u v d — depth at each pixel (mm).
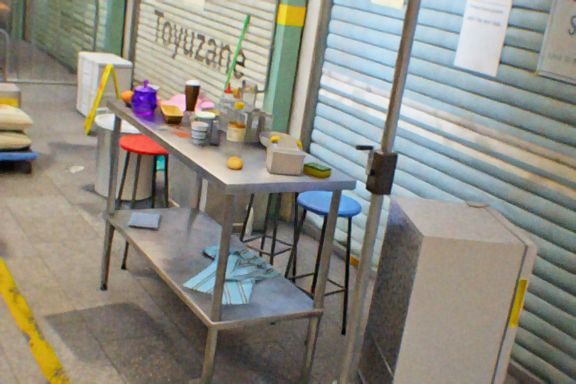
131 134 5301
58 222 4890
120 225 3819
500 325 3113
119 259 4486
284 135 3432
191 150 3147
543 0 3639
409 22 2528
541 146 3674
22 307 3776
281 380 3485
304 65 5247
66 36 9926
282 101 5322
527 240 3078
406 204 3306
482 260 3015
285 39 5181
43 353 3410
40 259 4332
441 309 3057
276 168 2986
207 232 3899
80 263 4357
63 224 4871
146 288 4176
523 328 3814
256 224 5229
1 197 5164
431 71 4290
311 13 5159
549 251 3653
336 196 3099
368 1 4740
